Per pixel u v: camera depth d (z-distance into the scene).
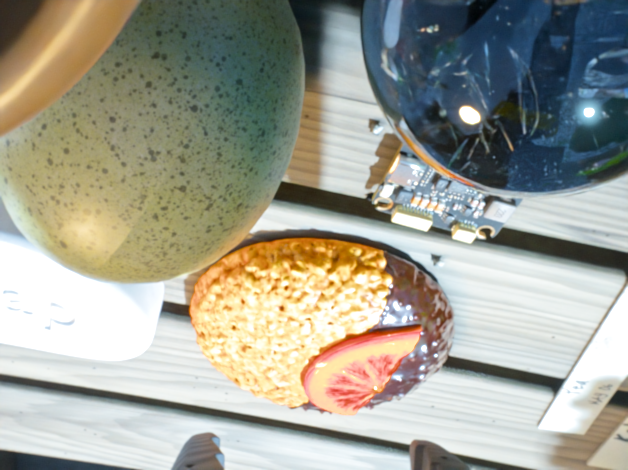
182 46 0.135
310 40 0.184
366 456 0.340
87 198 0.143
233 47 0.137
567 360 0.272
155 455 0.357
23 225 0.156
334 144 0.207
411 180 0.204
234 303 0.241
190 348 0.288
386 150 0.207
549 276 0.240
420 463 0.191
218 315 0.246
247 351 0.252
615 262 0.239
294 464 0.352
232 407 0.319
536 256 0.235
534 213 0.220
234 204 0.151
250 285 0.235
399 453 0.337
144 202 0.142
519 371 0.291
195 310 0.254
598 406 0.289
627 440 0.305
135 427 0.338
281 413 0.319
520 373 0.290
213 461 0.175
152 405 0.328
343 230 0.232
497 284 0.245
